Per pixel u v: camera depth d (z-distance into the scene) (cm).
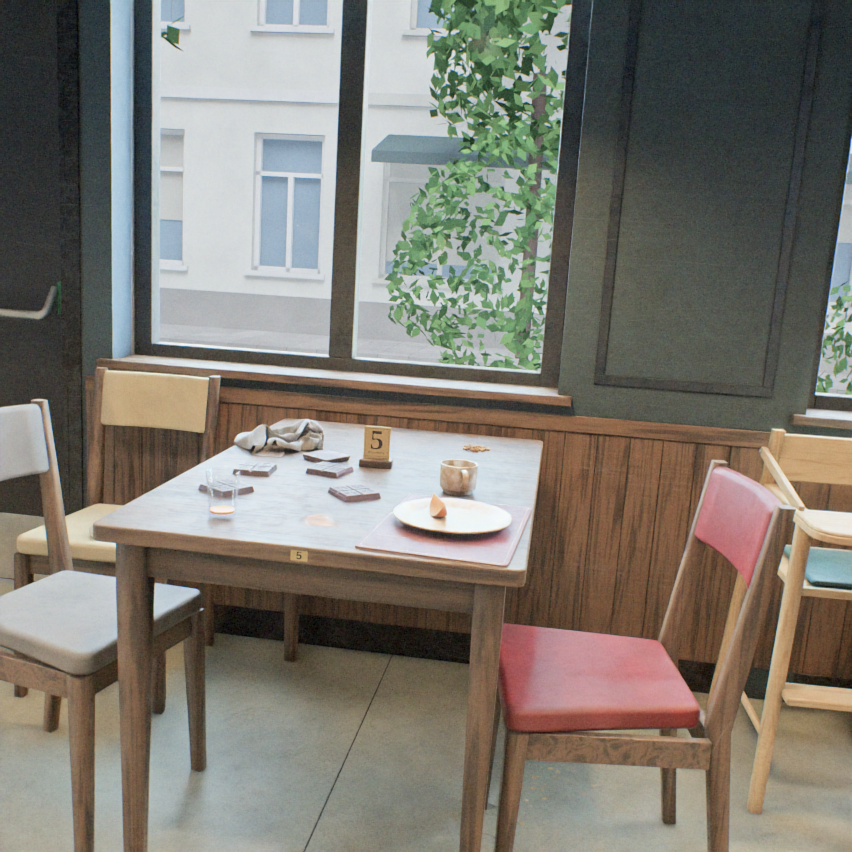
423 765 227.4
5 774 212.9
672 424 262.8
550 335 279.0
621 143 251.2
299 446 227.9
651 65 247.1
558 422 267.7
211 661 277.0
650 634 275.3
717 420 261.2
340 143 278.4
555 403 264.5
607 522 271.2
